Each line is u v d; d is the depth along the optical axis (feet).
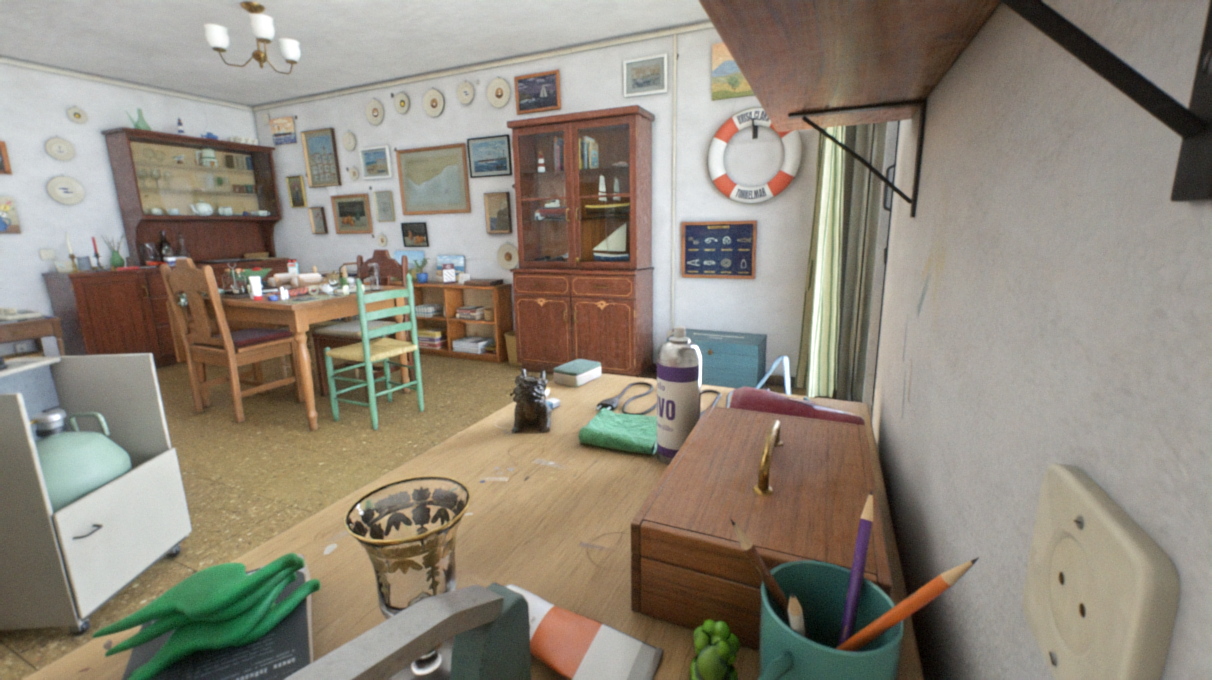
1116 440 0.620
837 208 9.024
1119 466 0.610
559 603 1.447
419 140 14.606
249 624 1.195
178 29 10.713
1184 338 0.516
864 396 6.705
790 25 1.301
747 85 10.659
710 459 1.711
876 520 1.343
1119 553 0.545
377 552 1.041
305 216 17.235
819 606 1.149
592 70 12.068
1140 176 0.609
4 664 4.415
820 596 1.144
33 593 4.508
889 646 0.906
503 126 13.366
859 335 8.988
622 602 1.445
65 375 5.453
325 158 16.248
